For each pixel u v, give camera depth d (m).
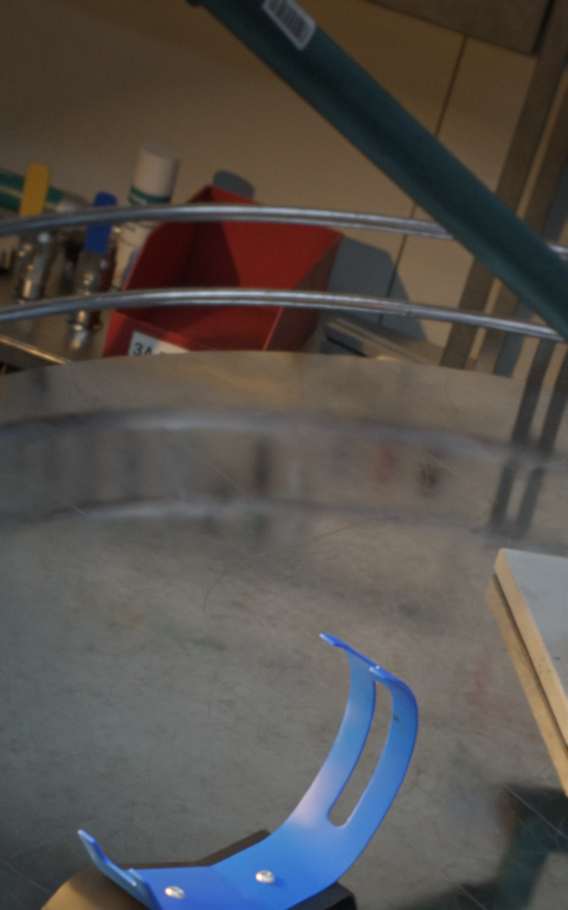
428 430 1.362
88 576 1.114
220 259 3.128
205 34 3.123
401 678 1.108
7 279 3.022
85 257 2.867
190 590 1.128
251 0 0.891
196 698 1.046
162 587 1.124
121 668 1.051
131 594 1.110
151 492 1.205
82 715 1.010
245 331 3.069
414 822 1.006
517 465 1.352
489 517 1.284
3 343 2.874
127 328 2.845
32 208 2.873
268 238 3.093
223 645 1.092
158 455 1.243
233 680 1.067
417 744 1.061
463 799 1.032
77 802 0.954
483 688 1.120
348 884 0.954
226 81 3.146
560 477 1.354
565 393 1.465
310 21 0.910
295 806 0.993
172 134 3.204
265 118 3.154
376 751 1.047
